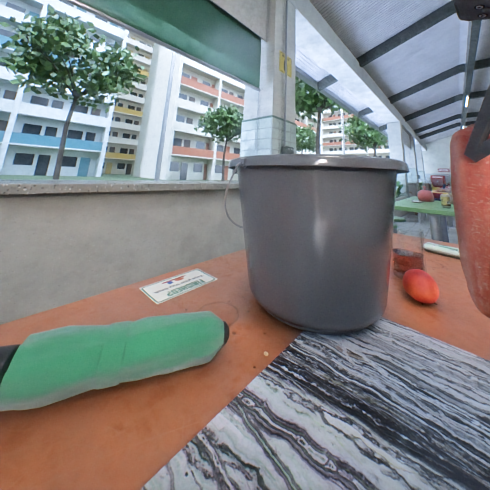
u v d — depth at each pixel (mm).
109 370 215
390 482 160
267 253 336
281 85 2230
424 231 4412
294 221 315
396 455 176
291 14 2559
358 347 288
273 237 330
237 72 1949
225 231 1610
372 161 302
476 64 5512
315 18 3075
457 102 8423
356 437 187
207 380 237
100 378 213
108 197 1094
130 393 220
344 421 199
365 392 227
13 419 193
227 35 1907
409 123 9636
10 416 195
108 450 175
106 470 163
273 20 2297
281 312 316
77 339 222
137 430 189
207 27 1748
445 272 548
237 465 166
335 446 180
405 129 8702
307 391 226
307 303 302
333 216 305
